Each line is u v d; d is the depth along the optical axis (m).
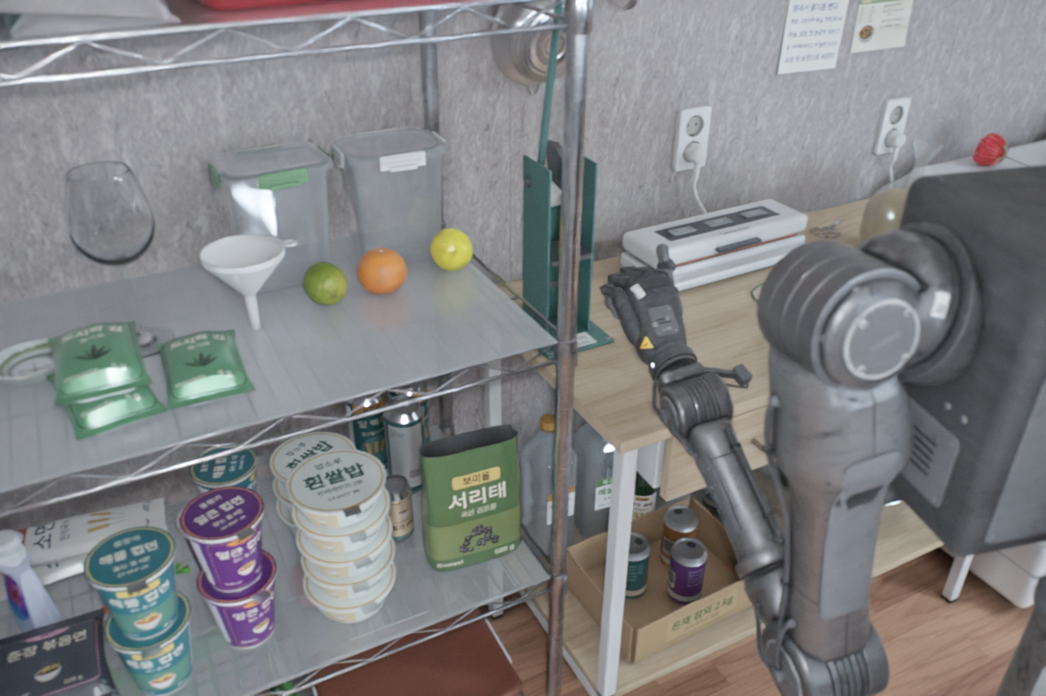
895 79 1.823
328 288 1.144
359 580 1.187
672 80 1.561
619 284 1.208
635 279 1.183
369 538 1.171
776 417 0.768
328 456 1.208
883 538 1.798
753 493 1.033
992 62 1.940
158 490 1.461
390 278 1.177
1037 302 0.637
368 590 1.211
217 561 1.101
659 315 1.163
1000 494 0.724
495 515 1.293
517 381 1.722
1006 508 0.733
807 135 1.779
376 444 1.475
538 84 1.433
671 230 1.570
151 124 1.193
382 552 1.233
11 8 0.693
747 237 1.585
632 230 1.680
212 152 1.248
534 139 1.485
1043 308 0.635
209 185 1.268
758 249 1.616
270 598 1.176
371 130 1.343
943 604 1.962
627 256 1.583
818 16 1.647
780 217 1.631
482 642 1.529
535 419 1.794
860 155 1.880
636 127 1.572
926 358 0.718
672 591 1.625
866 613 0.881
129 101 1.167
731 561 1.702
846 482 0.746
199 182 1.259
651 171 1.635
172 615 1.088
